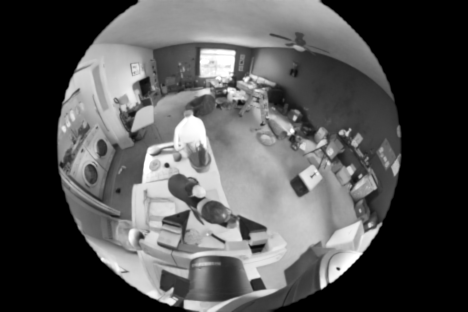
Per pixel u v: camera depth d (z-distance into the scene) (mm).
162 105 2954
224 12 659
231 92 4129
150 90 2772
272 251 65
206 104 2308
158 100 3007
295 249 636
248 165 1558
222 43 3265
